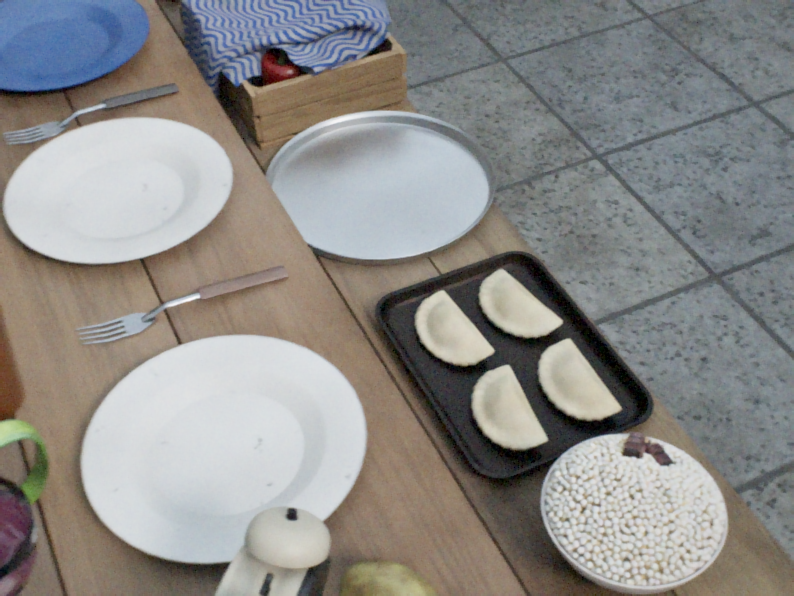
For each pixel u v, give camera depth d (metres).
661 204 2.203
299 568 0.679
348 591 0.756
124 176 1.123
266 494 0.849
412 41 2.635
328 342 0.963
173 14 1.898
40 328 0.983
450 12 2.720
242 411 0.906
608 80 2.503
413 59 2.582
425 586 0.749
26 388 0.935
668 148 2.328
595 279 2.060
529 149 2.335
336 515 0.839
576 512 1.064
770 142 2.333
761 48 2.576
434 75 2.534
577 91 2.477
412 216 1.512
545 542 1.154
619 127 2.381
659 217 2.178
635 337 1.956
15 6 1.334
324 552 0.676
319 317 0.984
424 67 2.558
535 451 1.233
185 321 0.985
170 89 1.222
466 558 0.810
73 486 0.864
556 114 2.422
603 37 2.627
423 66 2.561
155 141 1.144
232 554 0.796
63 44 1.297
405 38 2.644
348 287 1.425
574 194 2.230
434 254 1.459
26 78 1.228
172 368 0.923
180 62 1.272
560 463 1.126
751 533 1.156
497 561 0.808
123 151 1.143
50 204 1.086
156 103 1.217
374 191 1.551
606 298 2.025
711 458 1.769
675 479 1.077
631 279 2.057
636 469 1.086
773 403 1.844
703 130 2.368
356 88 1.628
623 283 2.051
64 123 1.185
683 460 1.114
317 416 0.889
